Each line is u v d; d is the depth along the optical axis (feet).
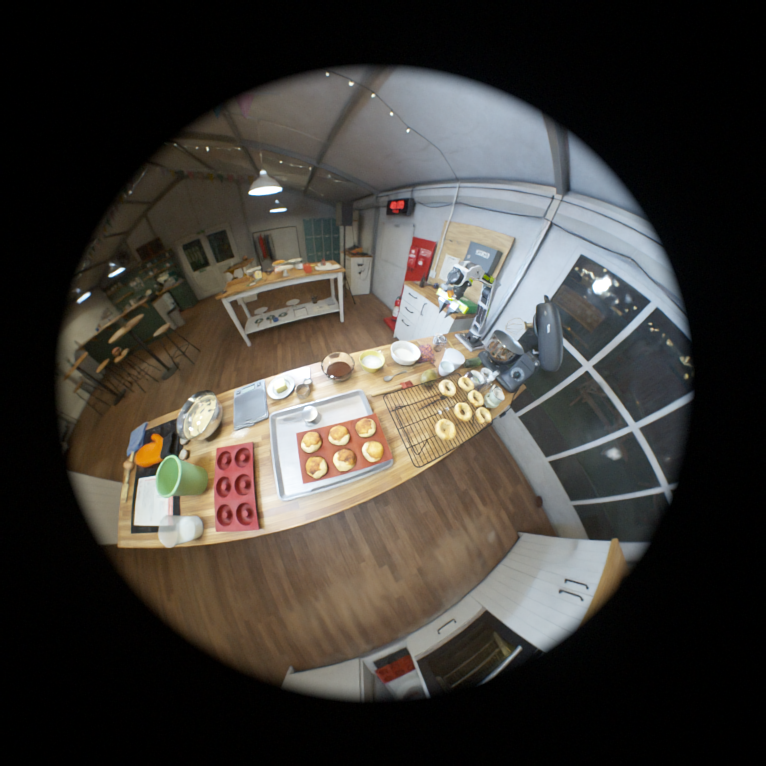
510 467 4.183
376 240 8.237
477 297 4.087
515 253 2.624
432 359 2.595
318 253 13.019
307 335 7.405
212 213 5.972
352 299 10.315
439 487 3.856
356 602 1.841
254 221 8.635
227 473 1.184
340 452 1.448
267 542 2.477
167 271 6.261
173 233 4.921
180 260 6.970
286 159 3.213
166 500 0.783
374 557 2.643
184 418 1.279
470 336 3.006
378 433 1.668
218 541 0.781
